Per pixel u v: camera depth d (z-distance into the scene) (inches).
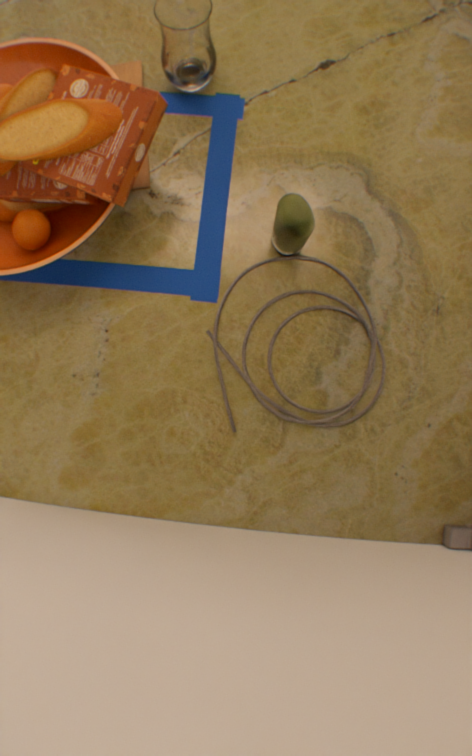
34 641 10.69
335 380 26.91
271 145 27.95
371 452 26.61
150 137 22.54
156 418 26.79
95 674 9.67
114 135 21.68
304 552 22.46
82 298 27.30
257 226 27.57
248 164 27.86
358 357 27.00
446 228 27.55
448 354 26.99
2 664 9.35
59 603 13.23
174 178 27.81
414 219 27.59
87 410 26.83
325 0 28.79
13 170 24.19
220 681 10.06
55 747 6.98
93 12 28.79
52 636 11.12
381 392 26.85
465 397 26.81
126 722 8.08
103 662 10.26
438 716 8.91
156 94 21.16
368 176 27.79
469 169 27.84
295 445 26.65
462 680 10.51
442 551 24.62
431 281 27.31
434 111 28.14
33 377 26.98
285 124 28.05
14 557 16.59
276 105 28.15
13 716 7.61
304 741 8.01
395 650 12.27
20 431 26.76
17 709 7.85
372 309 27.20
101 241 27.54
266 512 26.39
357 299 27.24
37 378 26.97
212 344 27.08
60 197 23.90
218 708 8.96
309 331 27.11
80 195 23.72
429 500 26.39
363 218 27.59
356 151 27.91
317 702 9.46
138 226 27.60
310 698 9.61
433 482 26.47
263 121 28.07
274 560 20.61
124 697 8.94
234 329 27.13
